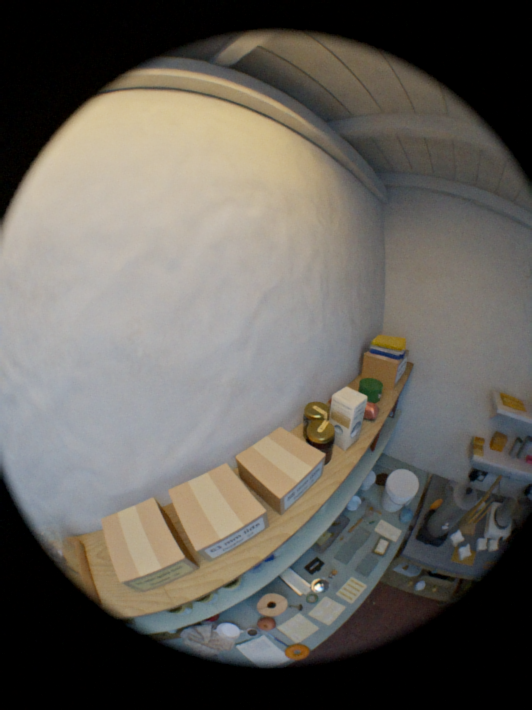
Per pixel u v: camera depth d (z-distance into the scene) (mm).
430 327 863
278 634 217
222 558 233
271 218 395
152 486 309
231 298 376
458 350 751
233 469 461
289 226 437
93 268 189
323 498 367
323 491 385
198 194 273
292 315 507
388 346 775
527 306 345
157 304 279
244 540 267
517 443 364
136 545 167
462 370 744
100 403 229
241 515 272
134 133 139
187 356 336
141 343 272
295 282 490
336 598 382
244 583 324
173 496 292
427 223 706
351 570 515
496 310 525
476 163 220
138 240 230
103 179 146
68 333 177
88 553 113
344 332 729
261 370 471
